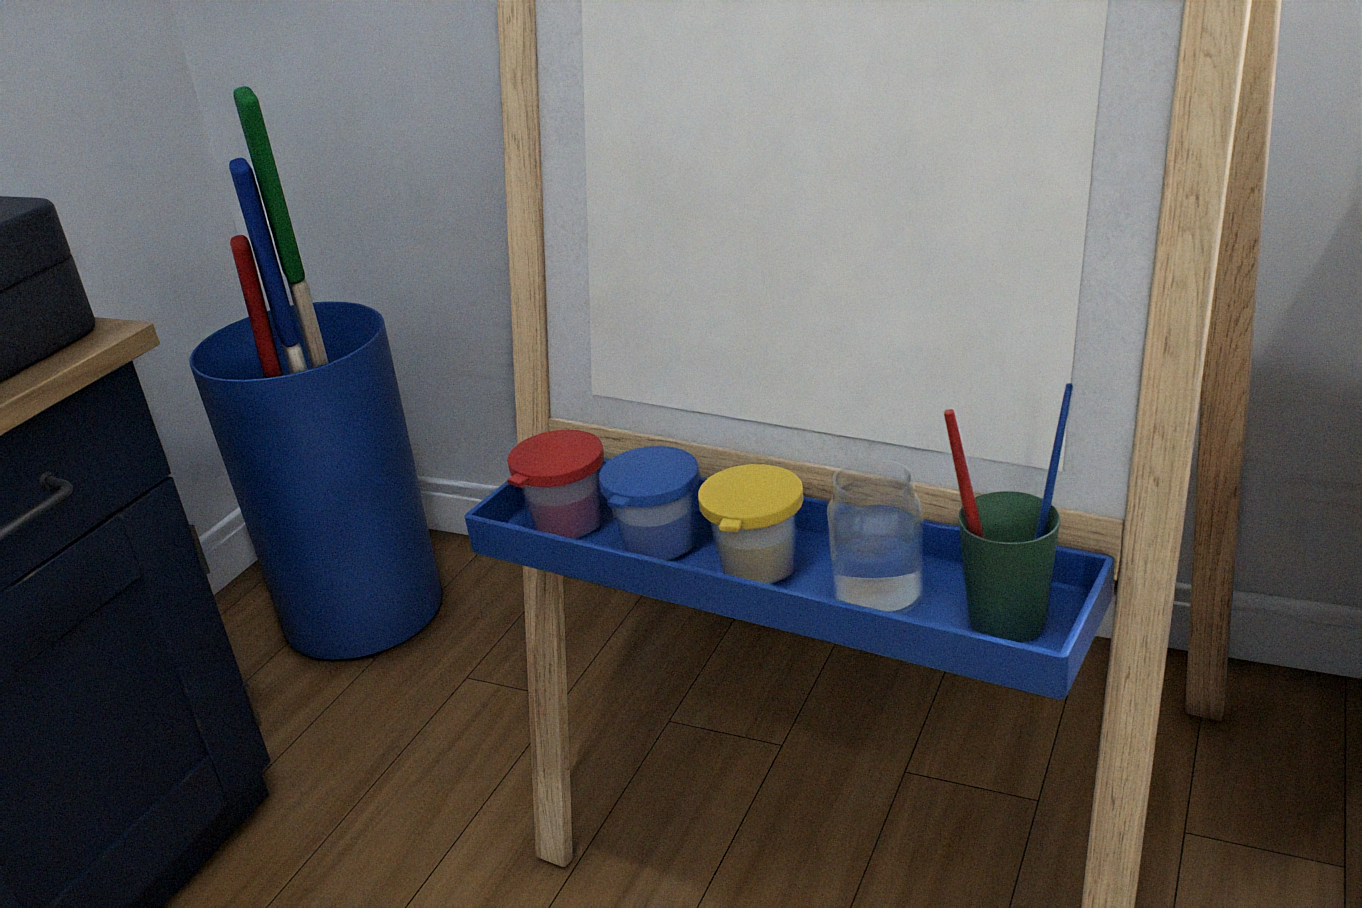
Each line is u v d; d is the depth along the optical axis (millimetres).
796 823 1427
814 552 1093
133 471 1287
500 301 1807
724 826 1435
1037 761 1469
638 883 1377
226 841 1503
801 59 1012
